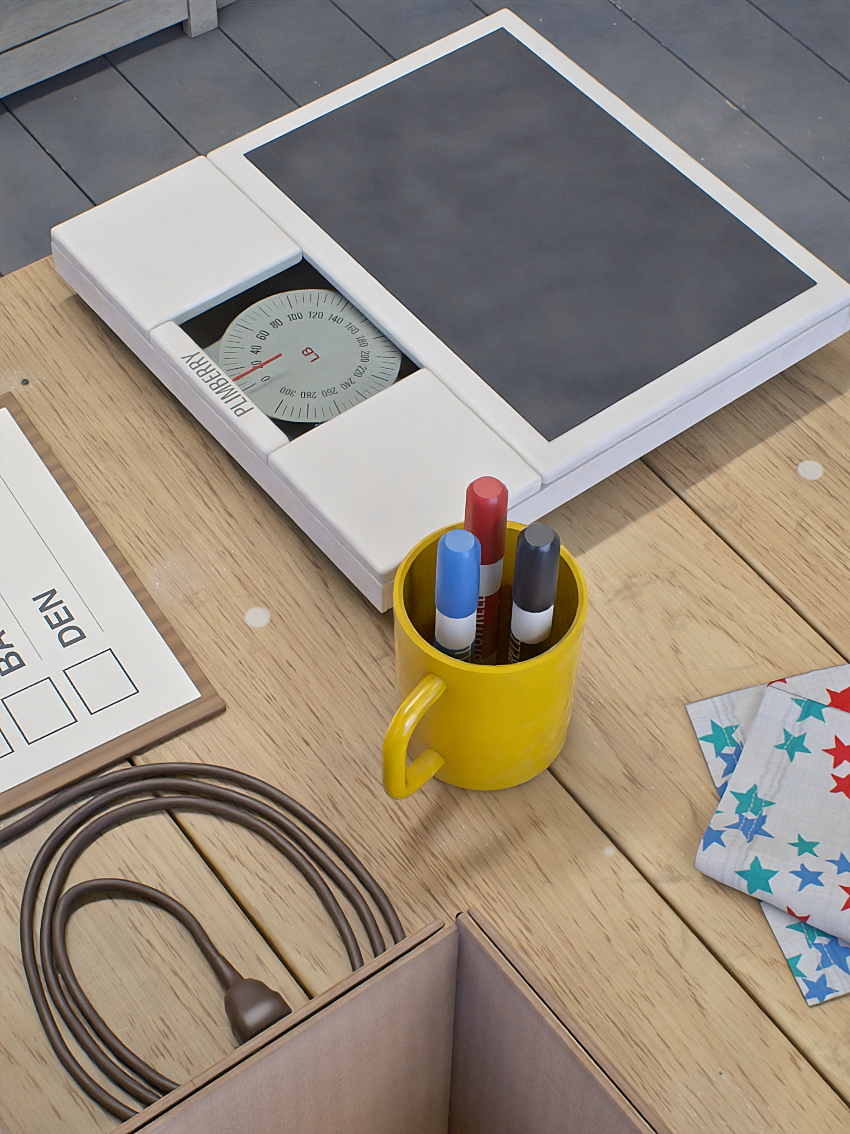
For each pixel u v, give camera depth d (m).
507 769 0.993
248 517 1.103
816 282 1.141
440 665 0.938
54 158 2.499
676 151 1.201
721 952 0.962
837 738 1.023
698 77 2.603
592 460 1.080
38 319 1.183
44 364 1.163
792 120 2.560
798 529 1.105
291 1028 0.698
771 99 2.582
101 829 0.990
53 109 2.548
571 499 1.114
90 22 2.517
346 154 1.193
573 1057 0.681
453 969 0.729
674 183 1.184
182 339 1.110
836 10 2.683
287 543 1.094
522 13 2.668
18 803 0.996
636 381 1.096
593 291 1.134
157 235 1.154
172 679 1.037
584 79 1.236
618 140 1.204
